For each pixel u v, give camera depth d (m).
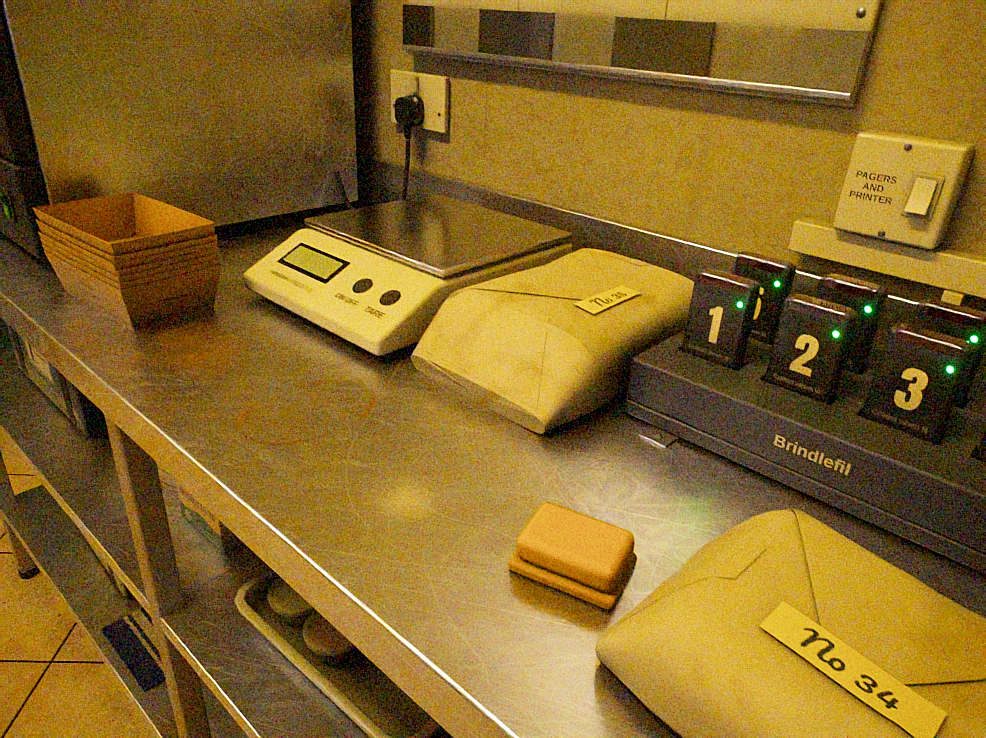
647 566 0.431
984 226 0.600
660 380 0.554
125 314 0.681
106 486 1.051
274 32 0.907
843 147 0.656
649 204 0.811
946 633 0.317
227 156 0.917
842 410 0.506
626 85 0.786
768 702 0.286
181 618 0.837
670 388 0.550
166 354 0.649
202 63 0.855
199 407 0.569
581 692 0.349
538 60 0.828
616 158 0.822
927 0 0.580
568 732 0.329
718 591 0.326
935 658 0.304
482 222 0.826
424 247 0.731
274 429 0.546
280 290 0.732
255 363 0.642
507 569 0.422
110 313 0.708
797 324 0.514
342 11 0.967
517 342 0.580
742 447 0.523
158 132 0.844
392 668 0.388
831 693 0.284
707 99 0.729
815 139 0.670
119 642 1.201
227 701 0.747
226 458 0.509
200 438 0.530
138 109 0.820
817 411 0.503
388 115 1.066
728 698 0.294
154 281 0.680
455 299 0.637
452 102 0.970
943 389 0.461
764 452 0.511
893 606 0.327
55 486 1.045
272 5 0.893
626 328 0.597
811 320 0.506
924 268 0.618
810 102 0.663
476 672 0.356
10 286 0.775
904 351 0.470
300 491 0.479
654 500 0.489
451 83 0.961
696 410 0.540
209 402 0.577
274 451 0.520
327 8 0.950
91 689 1.348
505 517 0.465
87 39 0.759
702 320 0.565
